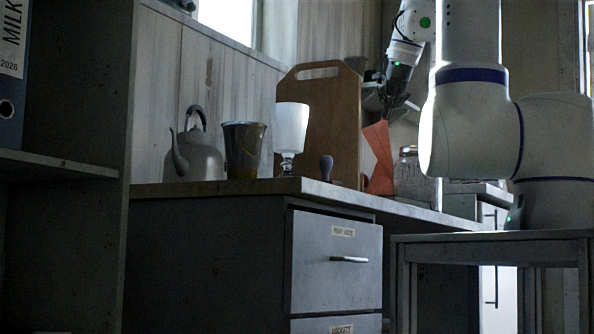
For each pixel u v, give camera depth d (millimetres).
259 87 2481
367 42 3266
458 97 1462
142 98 1975
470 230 2269
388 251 2701
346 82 1763
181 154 1637
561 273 3598
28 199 1547
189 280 1475
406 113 3188
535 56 3793
